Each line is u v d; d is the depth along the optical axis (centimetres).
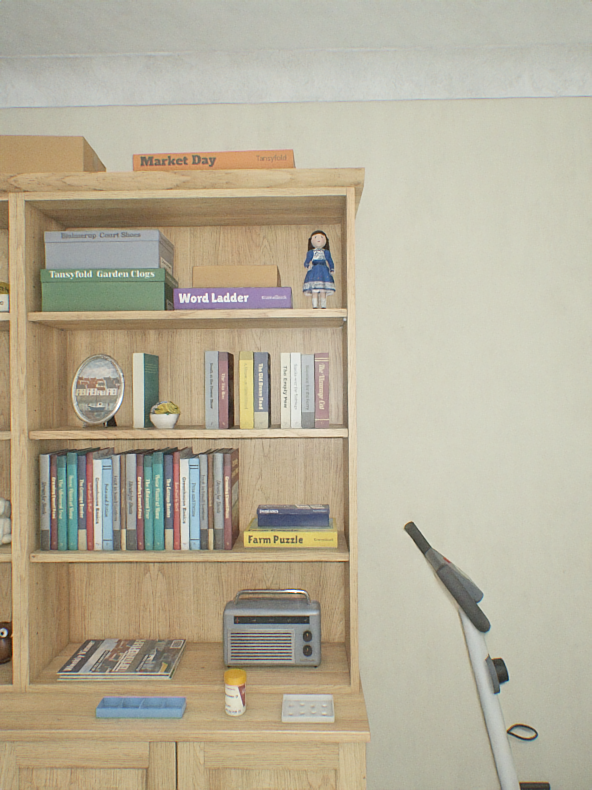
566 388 179.5
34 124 183.1
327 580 176.6
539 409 179.7
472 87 179.2
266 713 141.3
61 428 164.8
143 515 155.9
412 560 180.6
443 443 180.3
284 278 176.9
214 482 156.0
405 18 157.5
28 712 142.7
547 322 179.7
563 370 179.5
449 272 180.3
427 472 180.4
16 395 152.2
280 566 176.9
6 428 167.3
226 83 180.0
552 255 179.6
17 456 152.2
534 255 179.7
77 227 177.3
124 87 180.9
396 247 180.6
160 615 177.7
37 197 152.1
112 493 156.0
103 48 169.9
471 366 180.2
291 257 176.8
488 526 180.0
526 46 169.7
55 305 156.0
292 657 159.5
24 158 154.7
